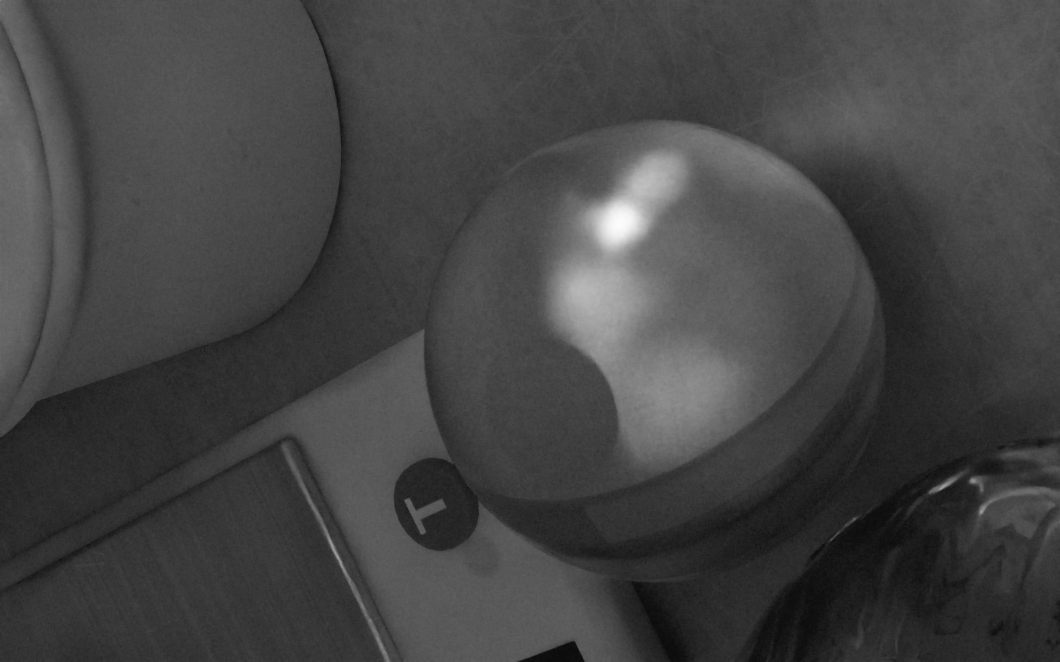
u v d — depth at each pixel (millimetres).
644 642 312
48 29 274
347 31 336
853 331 234
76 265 271
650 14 297
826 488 240
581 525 234
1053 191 266
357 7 333
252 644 352
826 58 281
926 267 280
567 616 310
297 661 346
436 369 245
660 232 225
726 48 291
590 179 233
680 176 231
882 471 293
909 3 271
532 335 226
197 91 302
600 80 306
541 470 231
